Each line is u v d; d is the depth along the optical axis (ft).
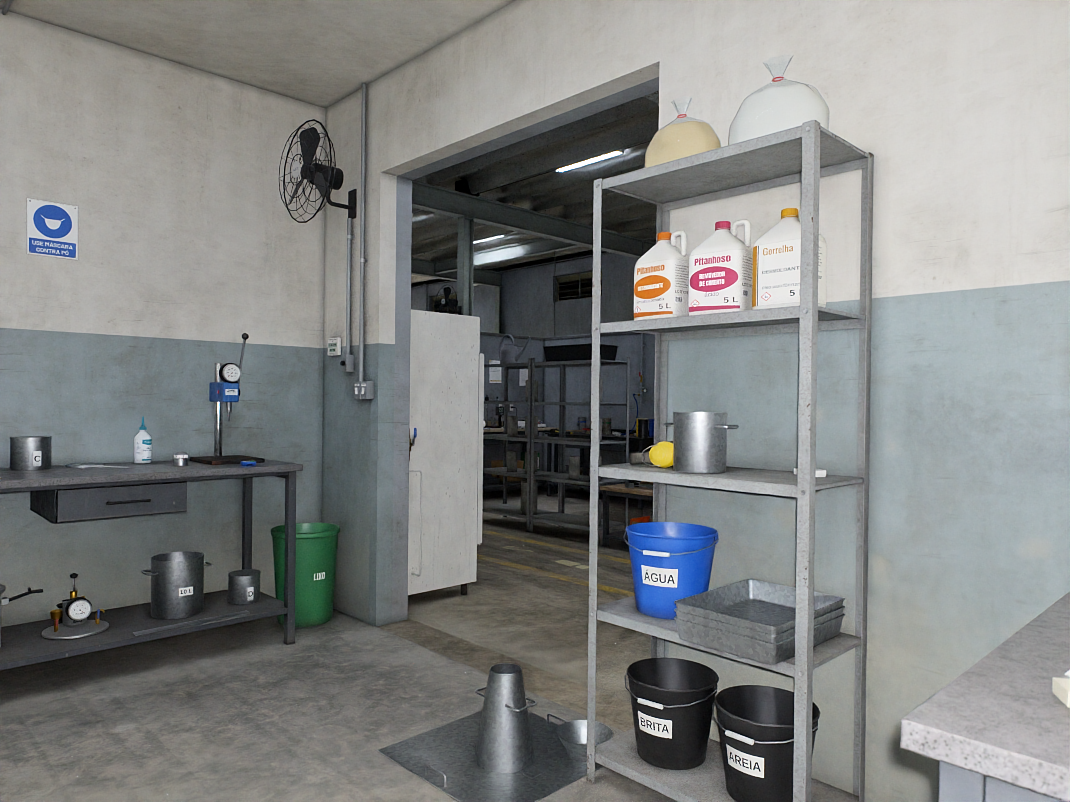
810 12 7.219
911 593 6.528
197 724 8.922
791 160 6.900
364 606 13.119
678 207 8.294
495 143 11.316
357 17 10.810
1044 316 5.824
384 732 8.765
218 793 7.371
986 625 6.106
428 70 11.789
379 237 12.812
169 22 11.016
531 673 10.720
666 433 8.418
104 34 11.403
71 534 11.372
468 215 39.030
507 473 23.063
